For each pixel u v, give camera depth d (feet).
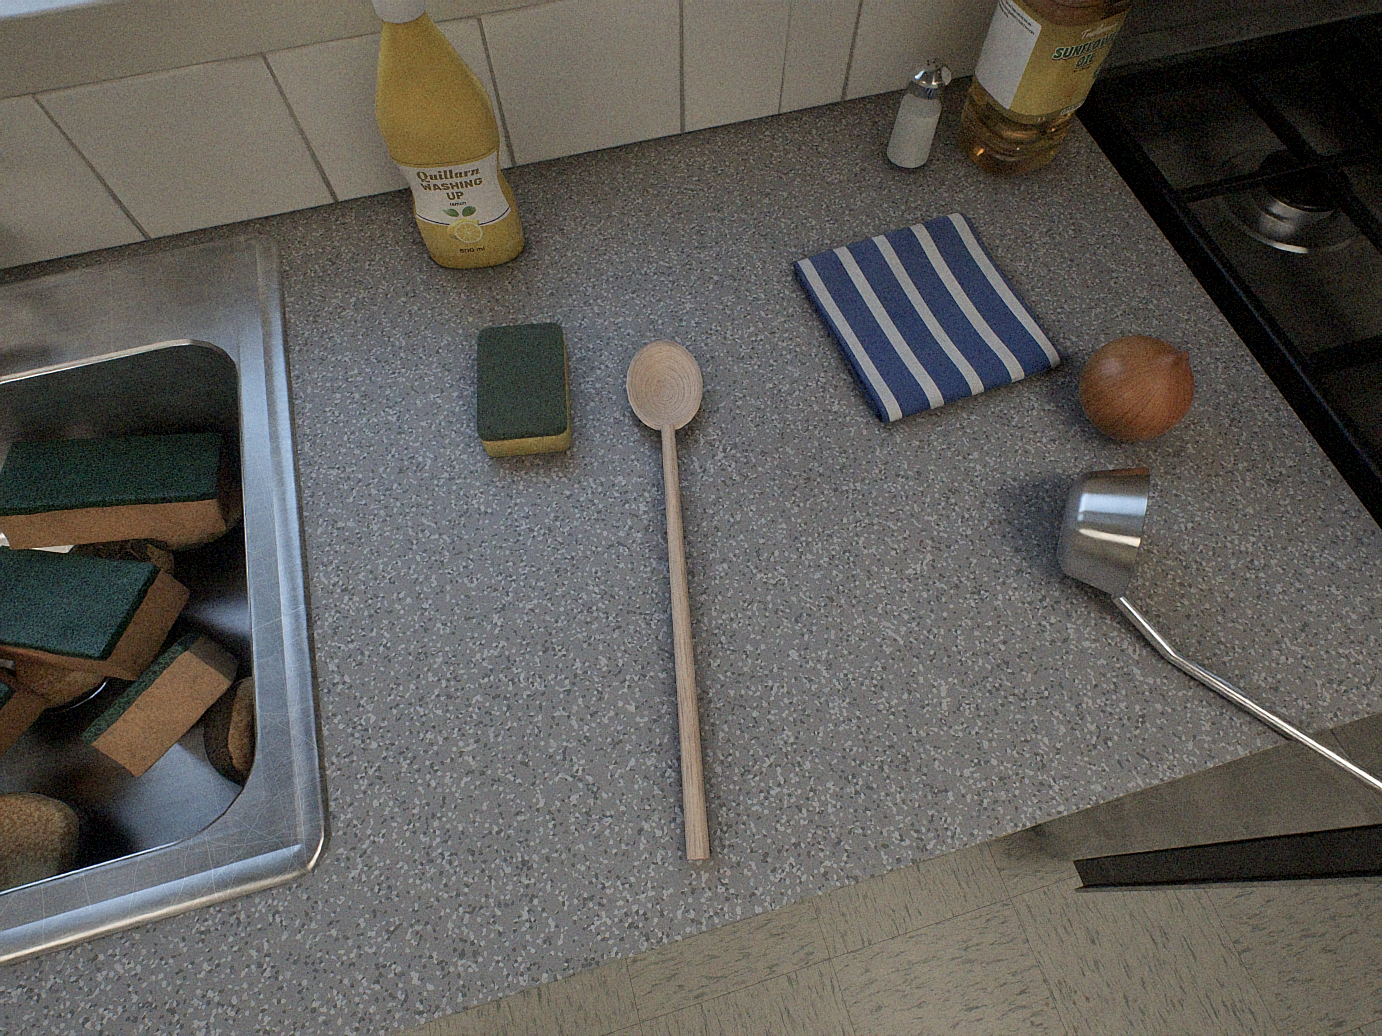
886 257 2.080
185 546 2.241
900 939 4.075
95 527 2.062
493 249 2.057
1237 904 4.144
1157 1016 3.928
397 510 1.805
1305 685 1.629
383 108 1.707
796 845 1.498
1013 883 4.188
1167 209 2.196
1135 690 1.625
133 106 1.849
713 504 1.811
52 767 2.101
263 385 1.945
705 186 2.249
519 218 2.070
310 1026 1.373
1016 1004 3.951
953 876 4.203
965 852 4.254
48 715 2.160
